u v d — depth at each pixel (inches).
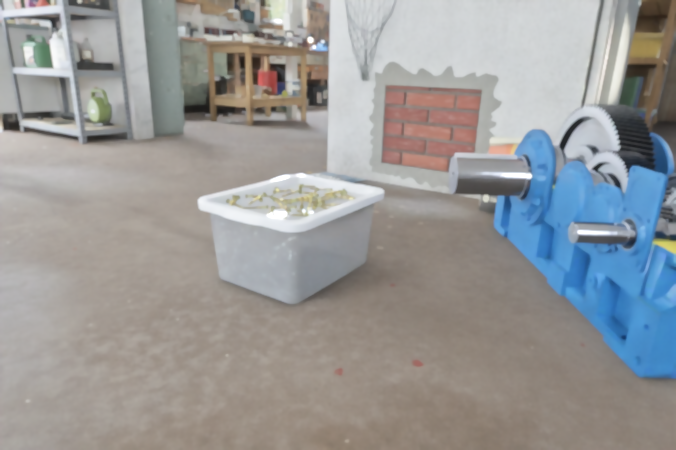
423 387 34.71
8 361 36.22
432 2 84.45
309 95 308.73
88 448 28.26
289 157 124.32
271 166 112.07
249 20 279.78
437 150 90.99
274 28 286.24
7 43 144.79
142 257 56.62
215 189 89.29
